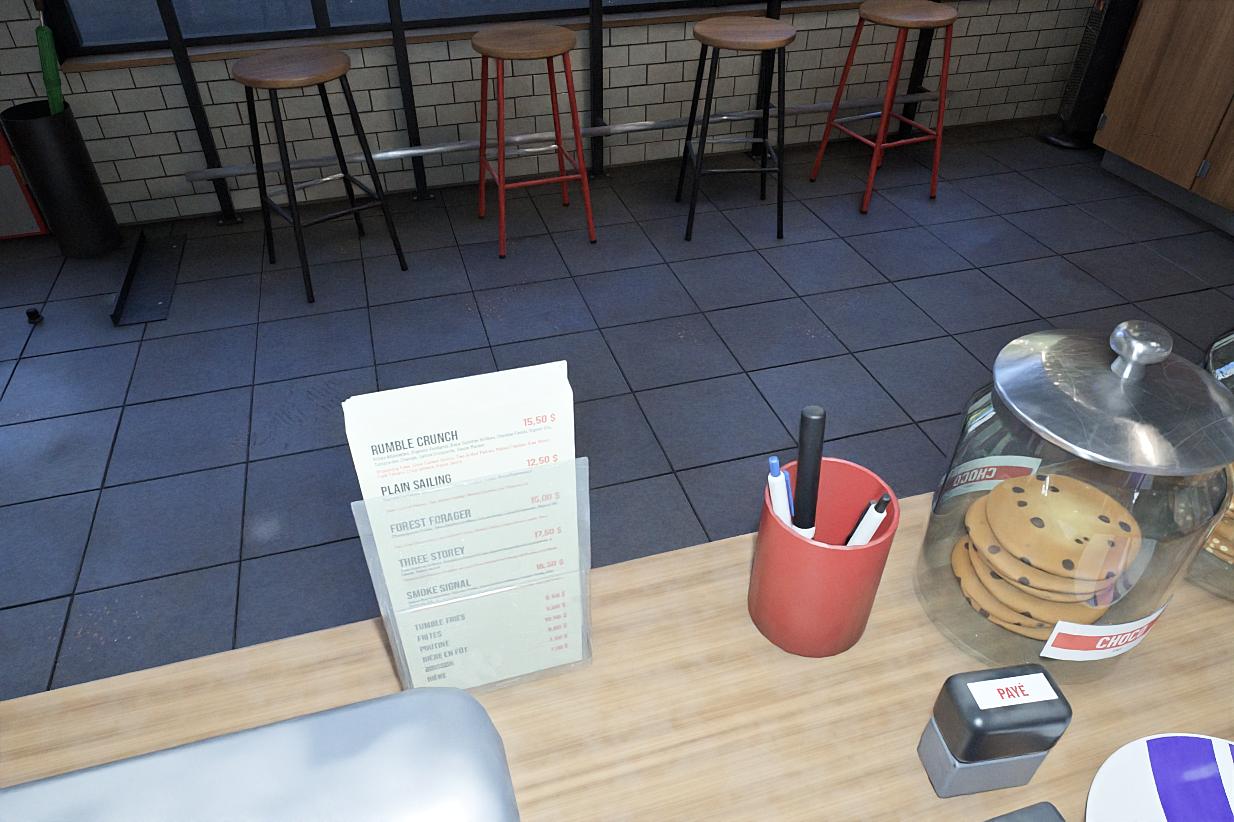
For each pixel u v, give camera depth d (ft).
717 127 11.320
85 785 0.307
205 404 7.186
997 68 11.991
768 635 1.682
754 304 8.472
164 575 5.690
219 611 5.444
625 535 5.962
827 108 10.783
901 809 1.422
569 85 8.488
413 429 1.184
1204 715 1.556
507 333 8.045
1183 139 9.735
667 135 11.188
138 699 1.594
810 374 7.494
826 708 1.574
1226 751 1.418
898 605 1.764
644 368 7.578
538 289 8.706
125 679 1.629
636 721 1.555
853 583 1.516
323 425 6.955
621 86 10.610
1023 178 10.933
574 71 10.323
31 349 7.871
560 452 1.291
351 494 6.303
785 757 1.498
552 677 1.630
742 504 6.201
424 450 1.212
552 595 1.498
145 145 9.452
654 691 1.605
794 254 9.288
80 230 9.086
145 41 9.093
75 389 7.366
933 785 1.429
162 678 1.631
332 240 9.609
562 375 1.257
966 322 8.170
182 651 5.200
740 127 11.415
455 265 9.121
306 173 10.151
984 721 1.277
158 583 5.631
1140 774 1.400
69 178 8.767
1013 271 8.969
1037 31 11.804
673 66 10.629
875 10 9.258
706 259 9.204
